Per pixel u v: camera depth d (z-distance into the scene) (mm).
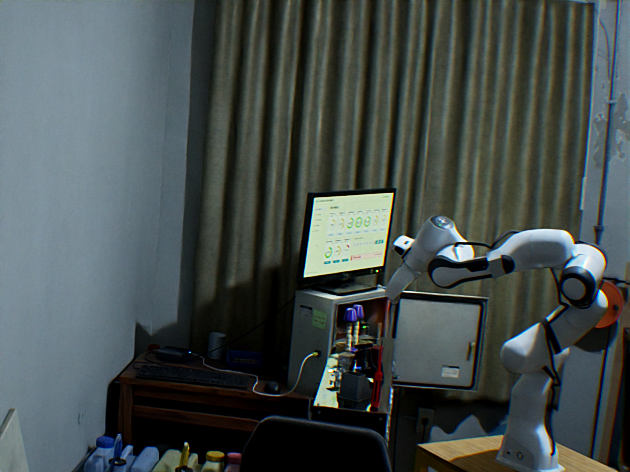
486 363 5119
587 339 5058
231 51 5214
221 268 5356
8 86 3300
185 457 4323
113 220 4635
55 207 3858
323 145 5171
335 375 3709
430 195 5084
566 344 3281
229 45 5204
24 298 3630
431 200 5089
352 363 3765
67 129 3904
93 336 4503
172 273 5495
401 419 5317
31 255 3657
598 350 5052
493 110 4933
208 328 5410
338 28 5072
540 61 4857
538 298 5005
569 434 5130
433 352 4791
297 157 5171
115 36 4393
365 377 3494
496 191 5009
